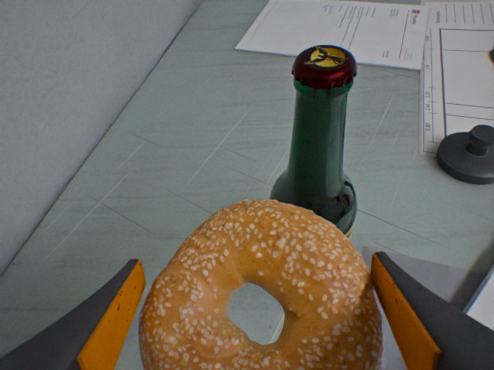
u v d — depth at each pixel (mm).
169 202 415
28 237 425
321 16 668
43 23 406
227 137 479
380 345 121
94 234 395
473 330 94
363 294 124
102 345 105
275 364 119
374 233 365
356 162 429
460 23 614
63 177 468
